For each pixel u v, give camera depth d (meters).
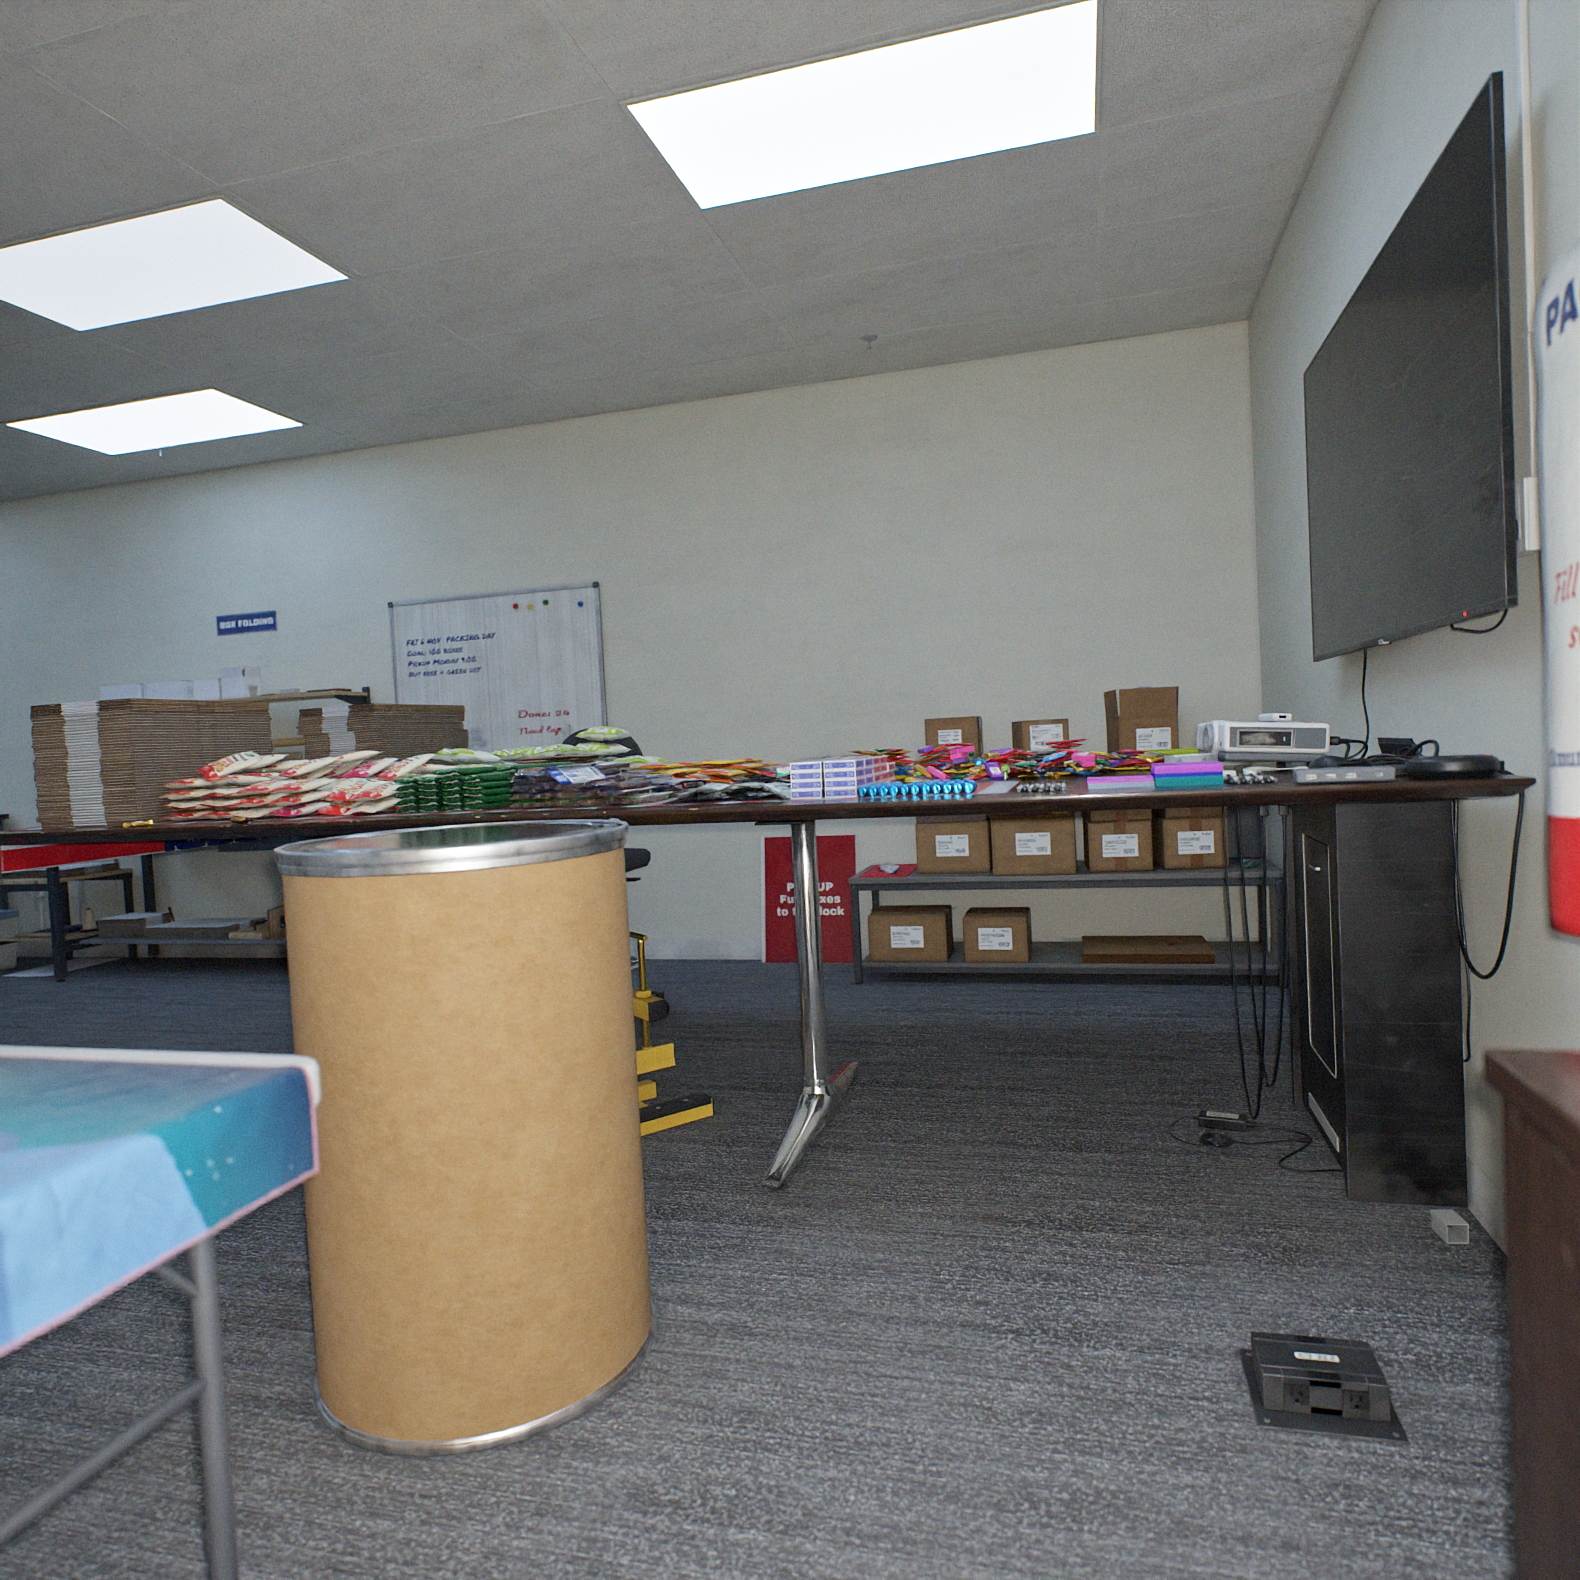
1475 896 2.087
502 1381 1.585
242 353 4.190
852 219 3.370
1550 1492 0.801
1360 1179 2.224
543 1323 1.613
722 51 2.524
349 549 5.577
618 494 5.162
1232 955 2.856
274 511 5.689
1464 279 1.796
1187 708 4.524
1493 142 1.651
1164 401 4.488
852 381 4.834
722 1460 1.522
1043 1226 2.189
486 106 2.689
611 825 1.955
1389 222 2.449
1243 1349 1.718
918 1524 1.378
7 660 6.228
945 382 4.725
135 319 3.807
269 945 5.829
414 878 1.542
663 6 2.361
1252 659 4.447
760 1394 1.672
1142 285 3.992
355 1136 1.573
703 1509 1.426
